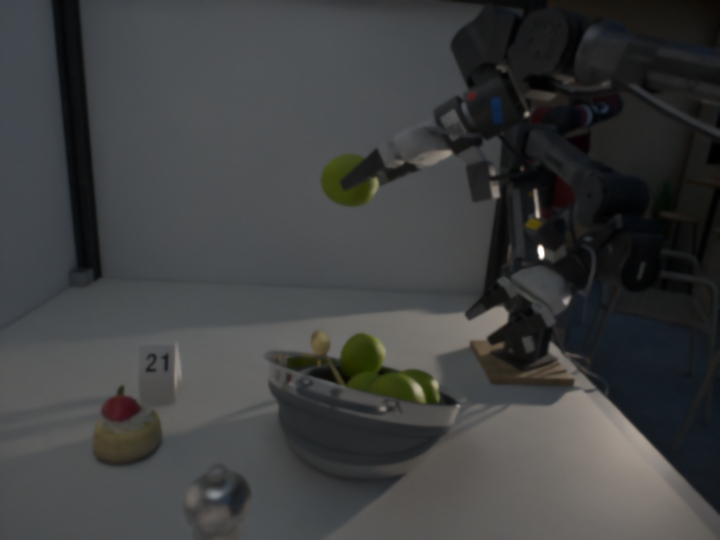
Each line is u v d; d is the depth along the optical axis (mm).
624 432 725
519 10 1096
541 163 900
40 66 975
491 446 665
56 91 1036
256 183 1168
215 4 1053
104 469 569
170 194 1163
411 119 1149
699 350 3014
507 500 568
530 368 862
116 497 529
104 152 1126
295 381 547
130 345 873
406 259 1247
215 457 604
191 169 1149
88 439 618
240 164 1153
